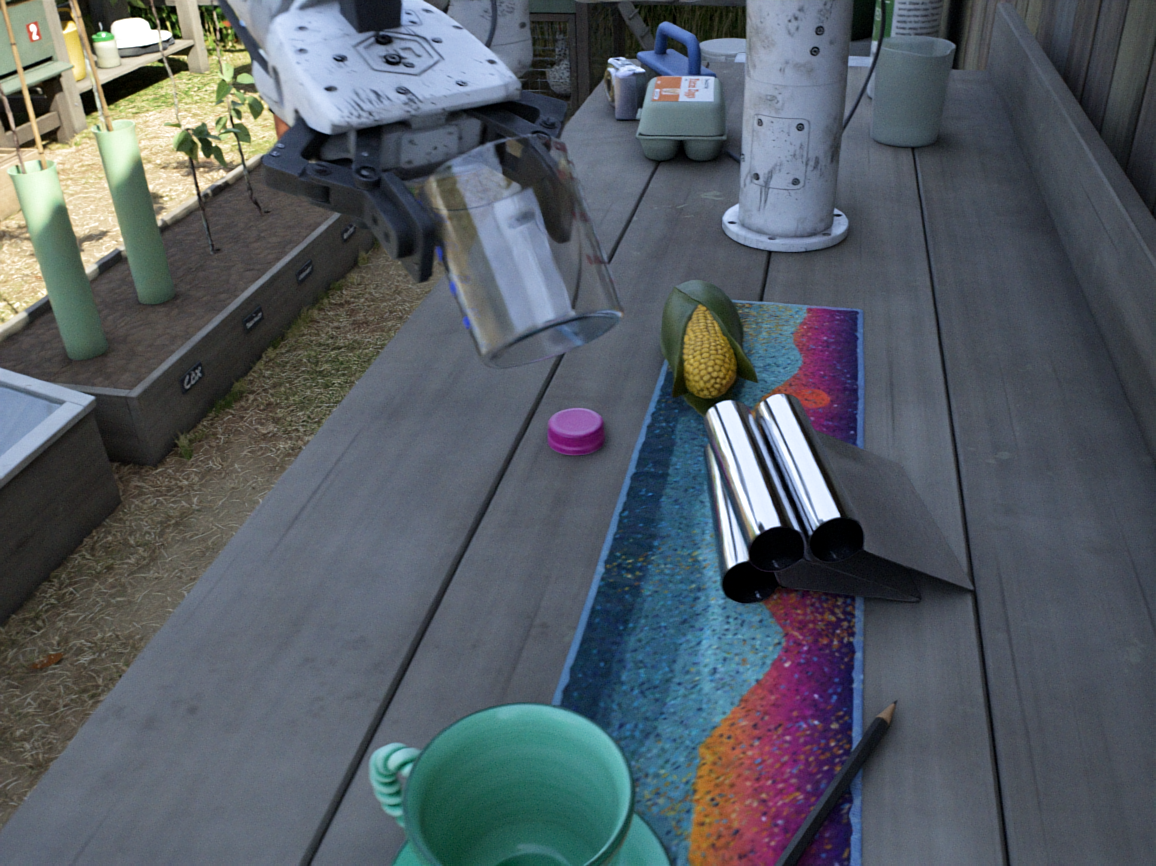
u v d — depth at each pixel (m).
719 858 0.447
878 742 0.498
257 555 0.634
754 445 0.606
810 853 0.447
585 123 1.388
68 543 2.032
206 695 0.537
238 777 0.492
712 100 1.208
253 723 0.520
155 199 3.823
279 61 0.488
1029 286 0.924
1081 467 0.686
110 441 2.287
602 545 0.632
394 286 3.064
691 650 0.554
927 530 0.622
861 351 0.828
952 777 0.479
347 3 0.489
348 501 0.679
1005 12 1.463
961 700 0.519
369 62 0.478
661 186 1.169
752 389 0.781
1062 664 0.537
